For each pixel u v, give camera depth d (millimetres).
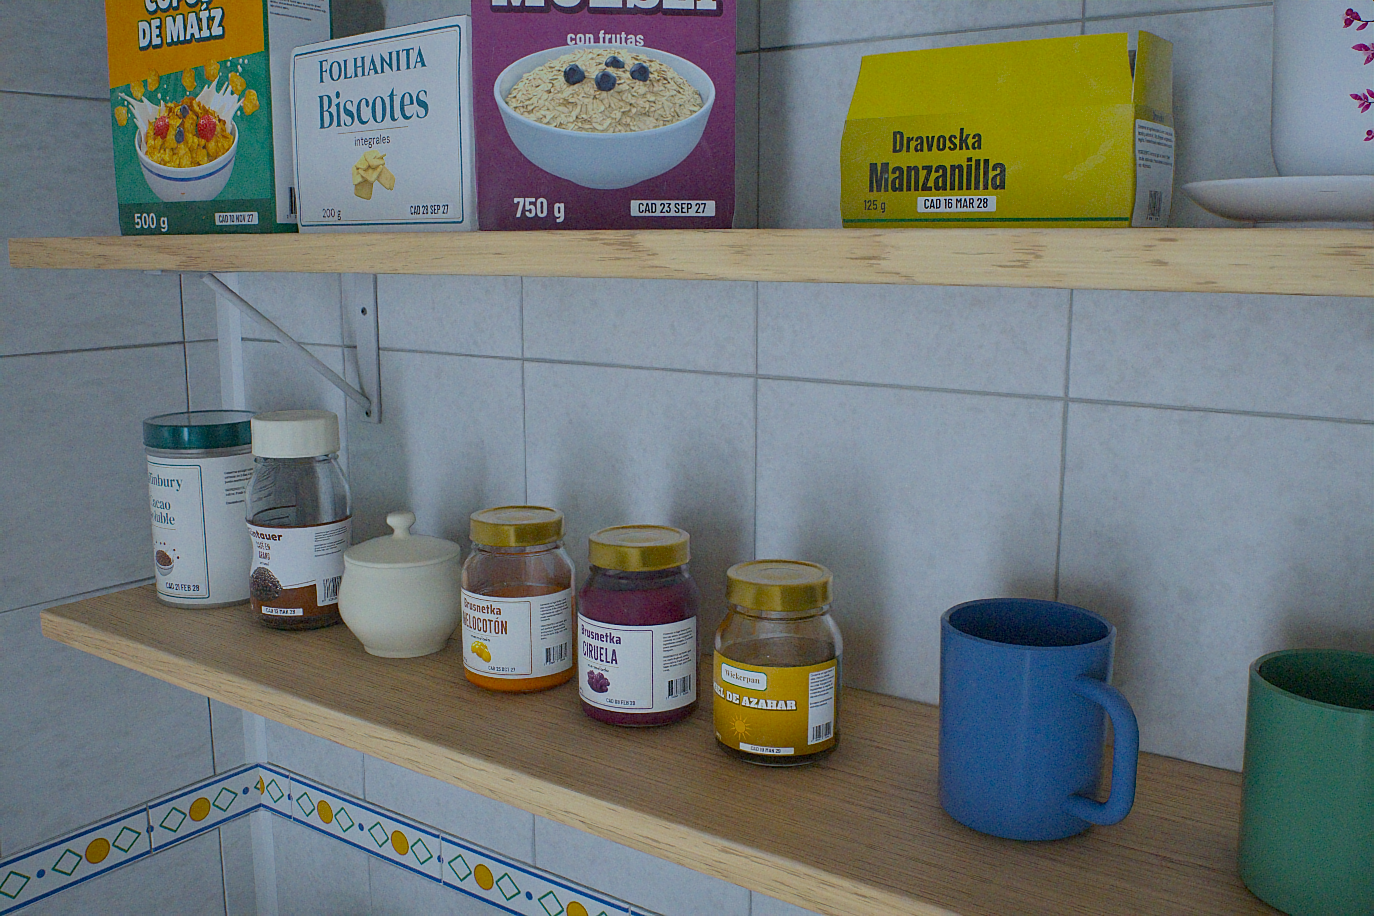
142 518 1055
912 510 741
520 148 648
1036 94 526
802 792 629
